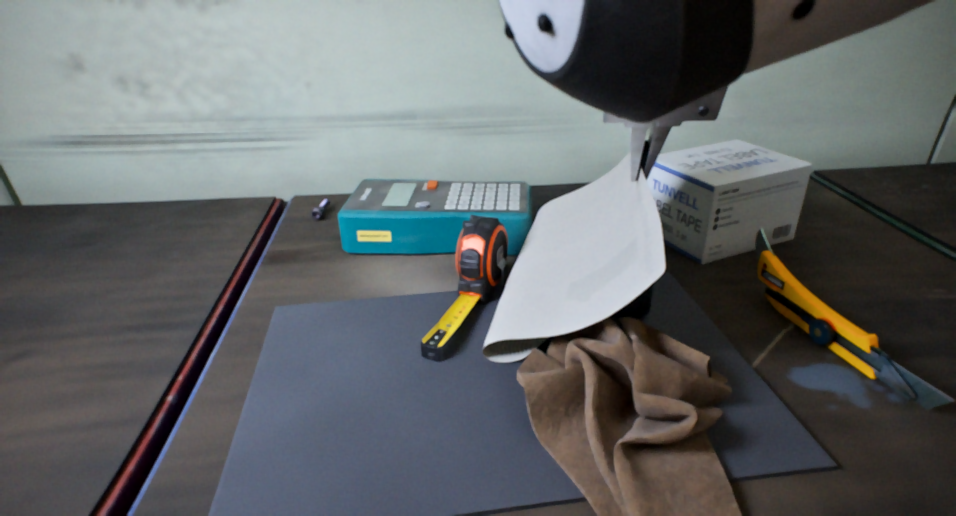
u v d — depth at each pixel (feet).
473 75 2.444
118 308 1.776
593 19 0.495
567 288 1.511
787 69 2.595
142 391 1.452
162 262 2.026
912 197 2.501
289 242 2.158
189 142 2.434
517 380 1.455
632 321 1.456
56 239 2.181
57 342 1.632
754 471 1.213
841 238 2.171
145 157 2.444
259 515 1.124
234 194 2.555
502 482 1.185
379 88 2.424
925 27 2.589
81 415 1.385
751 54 0.550
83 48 2.247
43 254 2.079
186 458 1.264
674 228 2.069
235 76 2.342
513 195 2.127
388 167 2.578
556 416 1.303
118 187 2.487
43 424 1.365
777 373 1.502
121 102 2.340
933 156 2.892
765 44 0.544
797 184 2.041
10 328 1.695
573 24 0.515
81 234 2.218
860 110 2.724
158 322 1.710
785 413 1.359
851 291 1.848
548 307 1.491
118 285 1.894
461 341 1.597
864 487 1.198
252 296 1.831
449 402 1.387
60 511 1.166
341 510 1.131
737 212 1.964
